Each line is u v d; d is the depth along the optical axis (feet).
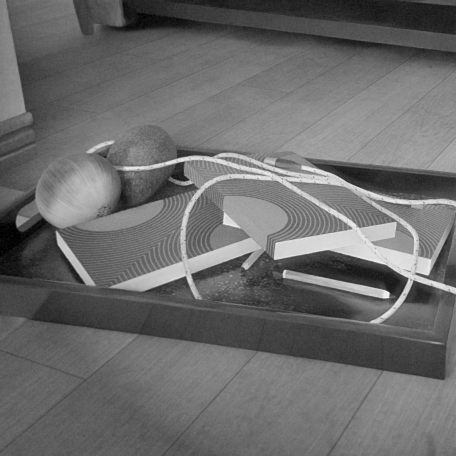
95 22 5.114
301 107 3.724
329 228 2.171
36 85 4.020
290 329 1.934
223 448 1.688
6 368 1.943
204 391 1.853
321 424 1.751
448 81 4.127
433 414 1.781
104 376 1.907
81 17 4.933
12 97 3.020
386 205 2.529
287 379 1.889
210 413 1.785
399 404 1.810
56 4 5.838
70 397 1.842
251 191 2.364
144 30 5.127
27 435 1.736
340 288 2.202
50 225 2.572
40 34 4.998
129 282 2.135
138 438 1.719
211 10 4.791
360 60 4.498
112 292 2.042
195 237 2.350
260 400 1.823
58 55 4.547
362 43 4.860
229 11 4.737
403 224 2.373
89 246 2.304
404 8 5.832
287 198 2.346
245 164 2.590
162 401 1.824
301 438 1.713
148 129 2.723
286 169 2.563
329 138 3.350
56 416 1.786
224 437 1.717
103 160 2.517
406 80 4.140
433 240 2.307
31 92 3.915
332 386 1.866
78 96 3.861
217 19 4.794
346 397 1.831
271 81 4.109
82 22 4.946
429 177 2.748
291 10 5.740
